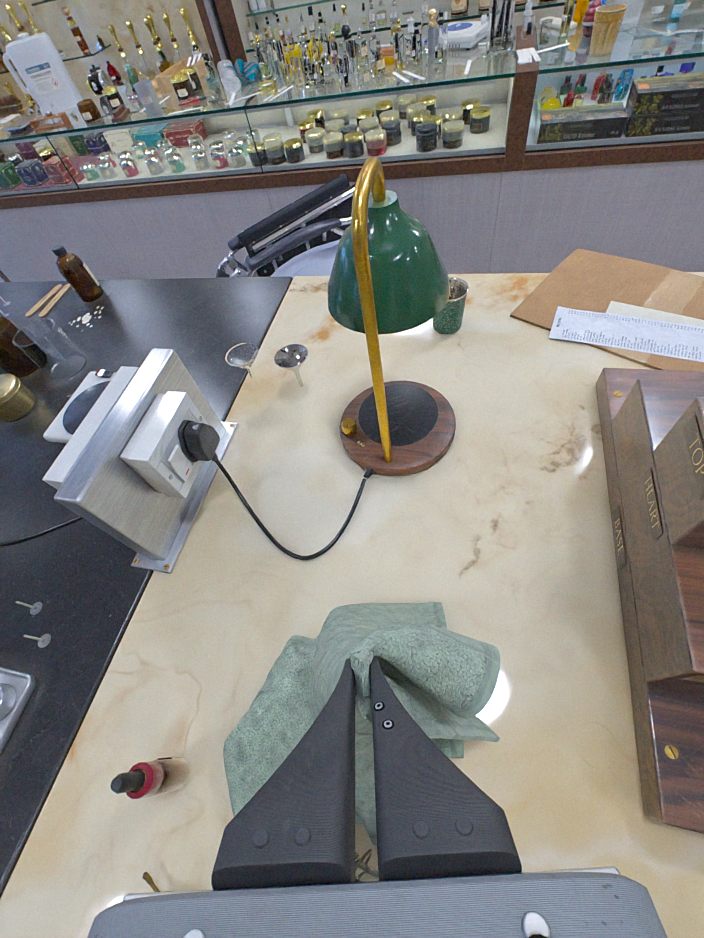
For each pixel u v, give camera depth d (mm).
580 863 295
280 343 666
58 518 541
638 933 87
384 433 440
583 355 556
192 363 673
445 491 476
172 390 459
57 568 499
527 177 1551
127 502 412
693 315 560
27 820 361
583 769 324
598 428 491
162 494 461
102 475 379
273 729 343
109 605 462
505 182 1581
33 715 409
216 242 2062
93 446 389
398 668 196
